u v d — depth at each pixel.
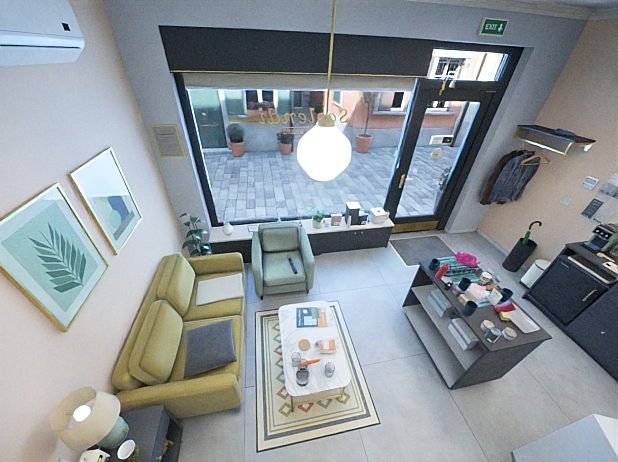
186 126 2.488
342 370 1.844
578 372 2.261
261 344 2.413
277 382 2.134
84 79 1.524
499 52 2.635
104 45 1.757
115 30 1.881
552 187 2.953
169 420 1.526
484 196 3.393
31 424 1.012
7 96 1.031
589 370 2.277
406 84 2.623
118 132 1.861
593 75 2.481
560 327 2.636
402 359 2.334
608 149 2.424
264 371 2.206
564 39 2.544
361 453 1.760
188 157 2.558
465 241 3.904
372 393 2.087
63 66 1.358
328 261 3.431
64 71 1.363
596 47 2.434
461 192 3.701
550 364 2.320
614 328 2.154
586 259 2.479
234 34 2.049
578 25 2.485
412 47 2.352
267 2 1.955
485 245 3.833
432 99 2.807
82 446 1.075
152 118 2.286
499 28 2.333
